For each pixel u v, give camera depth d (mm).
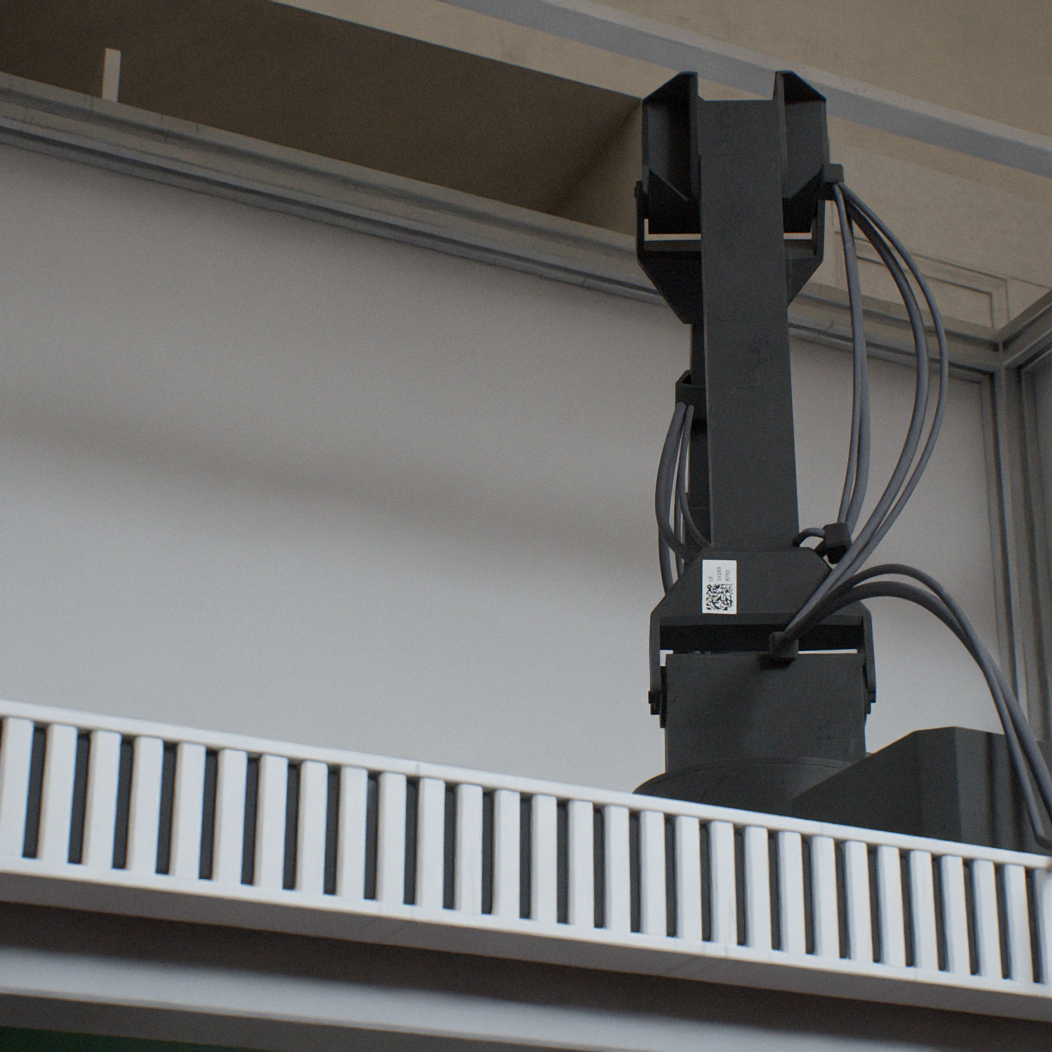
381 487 2030
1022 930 756
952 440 2333
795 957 715
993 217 2787
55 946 658
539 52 2762
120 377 1956
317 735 1927
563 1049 719
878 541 1032
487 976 713
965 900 754
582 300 2191
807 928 725
